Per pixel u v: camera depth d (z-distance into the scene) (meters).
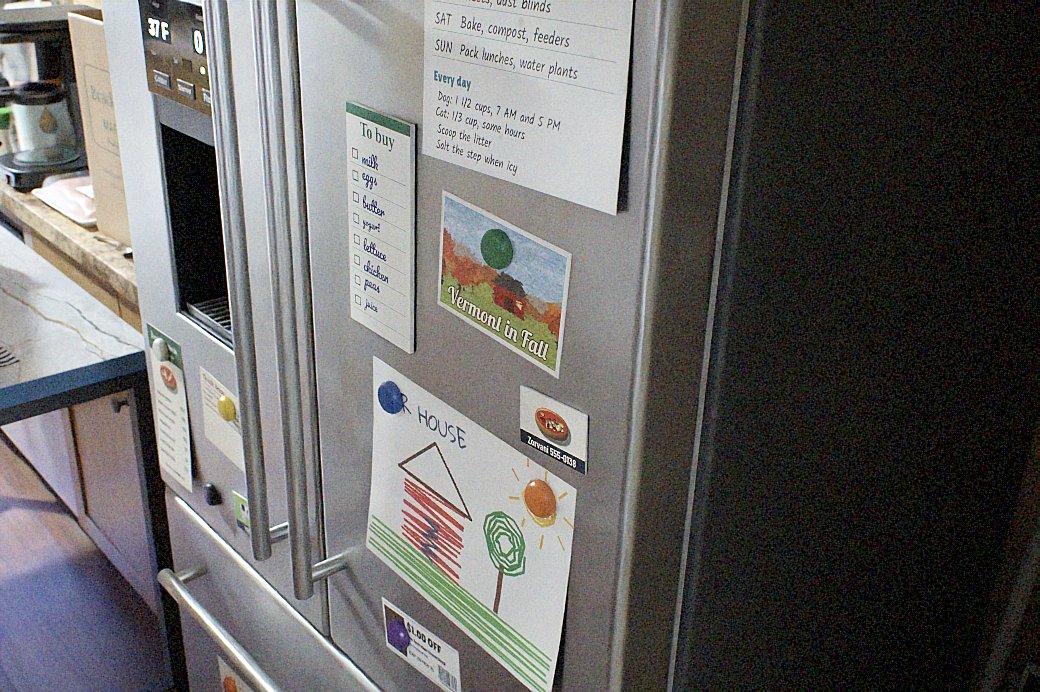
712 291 0.797
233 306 1.099
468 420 0.936
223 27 0.986
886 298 0.955
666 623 0.897
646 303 0.742
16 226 2.492
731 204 0.772
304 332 1.127
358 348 1.050
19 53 2.184
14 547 2.686
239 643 1.517
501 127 0.794
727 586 0.941
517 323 0.848
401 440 1.031
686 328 0.776
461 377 0.928
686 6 0.664
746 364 0.842
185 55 1.168
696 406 0.820
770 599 1.003
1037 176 1.075
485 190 0.837
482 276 0.867
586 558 0.860
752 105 0.740
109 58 1.333
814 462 0.970
